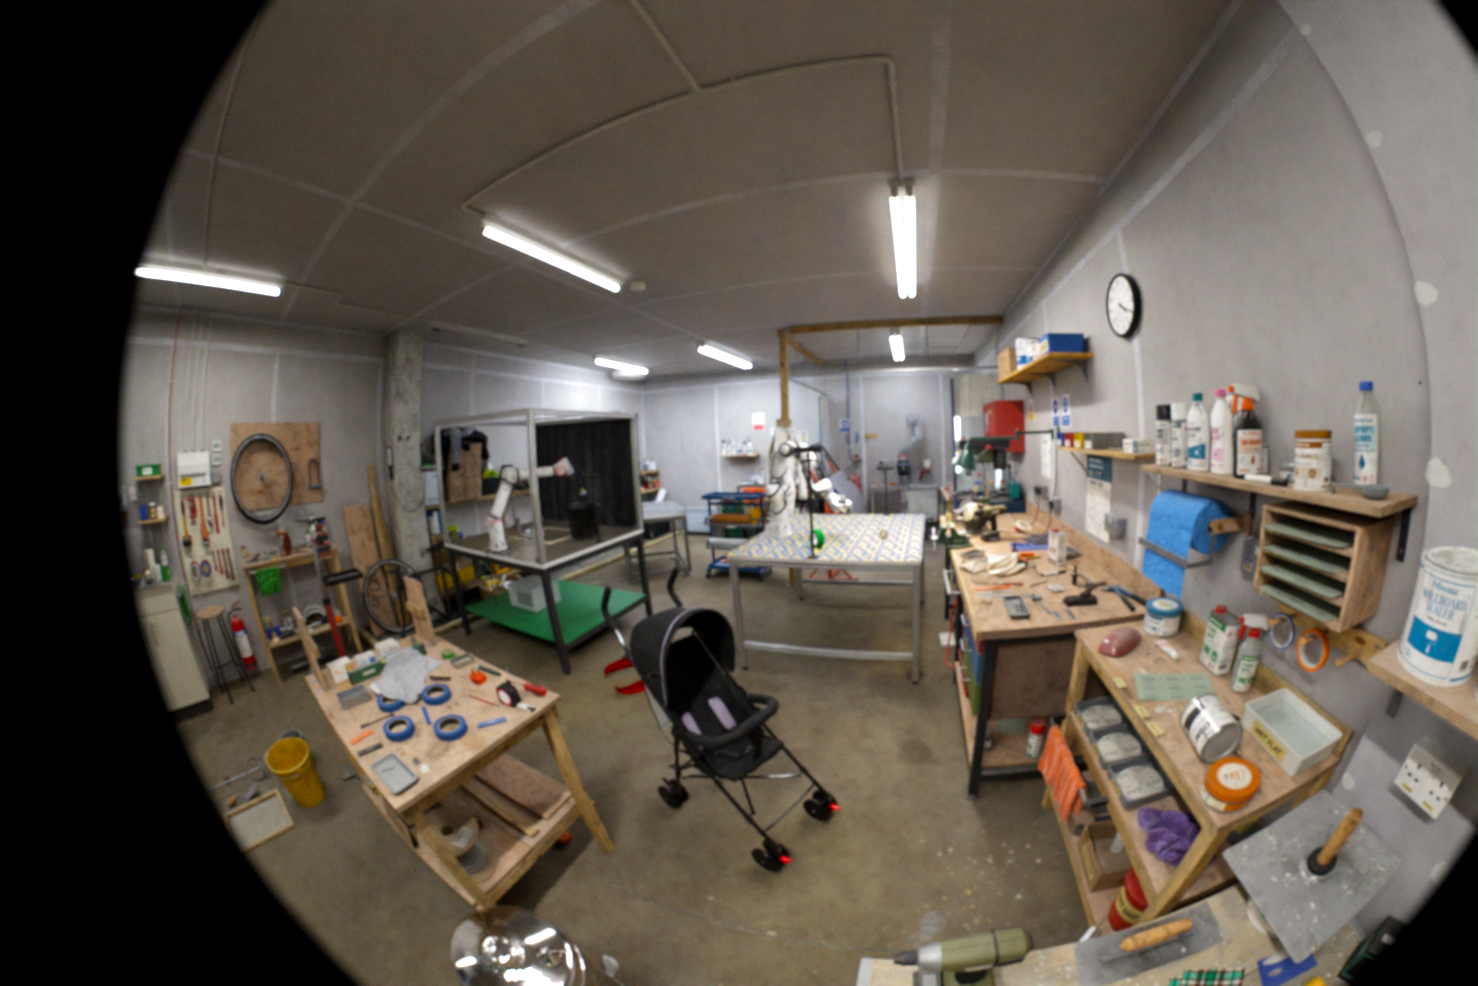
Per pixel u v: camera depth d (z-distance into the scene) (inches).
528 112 33.14
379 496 87.87
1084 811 40.76
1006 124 47.51
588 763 57.83
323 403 63.39
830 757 69.15
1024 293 122.58
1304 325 22.99
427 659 36.69
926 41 33.09
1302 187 18.35
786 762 67.33
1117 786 30.30
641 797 52.31
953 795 56.23
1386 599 12.45
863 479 255.91
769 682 97.89
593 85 33.00
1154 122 38.25
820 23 30.38
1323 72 9.21
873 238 89.50
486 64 22.07
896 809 54.18
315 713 27.00
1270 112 18.09
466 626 95.64
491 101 28.11
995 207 73.28
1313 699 17.60
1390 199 8.23
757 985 19.68
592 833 37.70
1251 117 20.97
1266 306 28.01
